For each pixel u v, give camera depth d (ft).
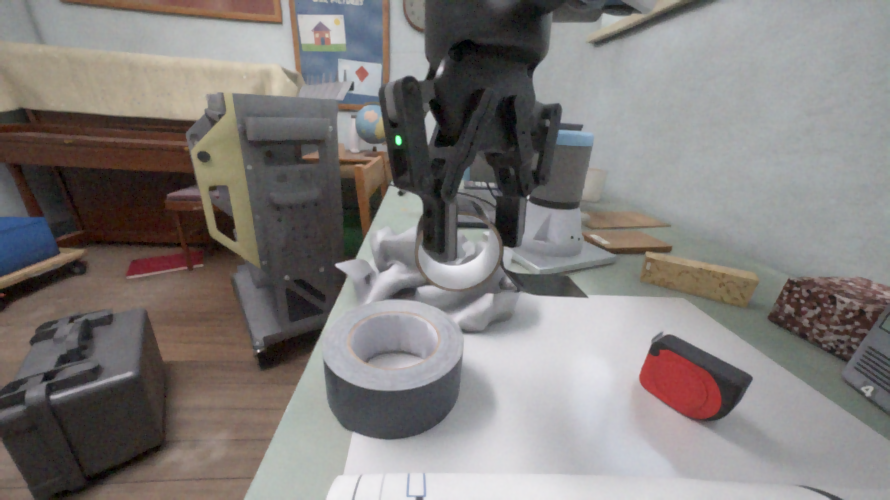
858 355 1.105
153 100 6.473
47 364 2.865
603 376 1.075
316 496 0.717
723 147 2.506
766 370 1.150
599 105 4.274
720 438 0.892
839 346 1.251
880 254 1.689
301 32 7.266
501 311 1.307
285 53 7.469
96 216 7.493
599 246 2.125
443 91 0.588
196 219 7.576
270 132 3.394
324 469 0.769
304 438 0.838
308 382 1.007
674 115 2.995
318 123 3.638
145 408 3.087
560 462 0.802
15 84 6.381
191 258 7.143
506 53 0.605
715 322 1.405
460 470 0.771
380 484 0.538
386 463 0.778
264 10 7.105
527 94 0.708
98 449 2.970
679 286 1.664
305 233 4.159
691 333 1.322
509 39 0.555
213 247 7.898
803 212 1.996
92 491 3.006
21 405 2.618
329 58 7.469
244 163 3.503
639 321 1.381
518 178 0.749
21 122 6.991
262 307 4.983
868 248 1.730
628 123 3.655
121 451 3.083
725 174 2.480
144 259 7.004
